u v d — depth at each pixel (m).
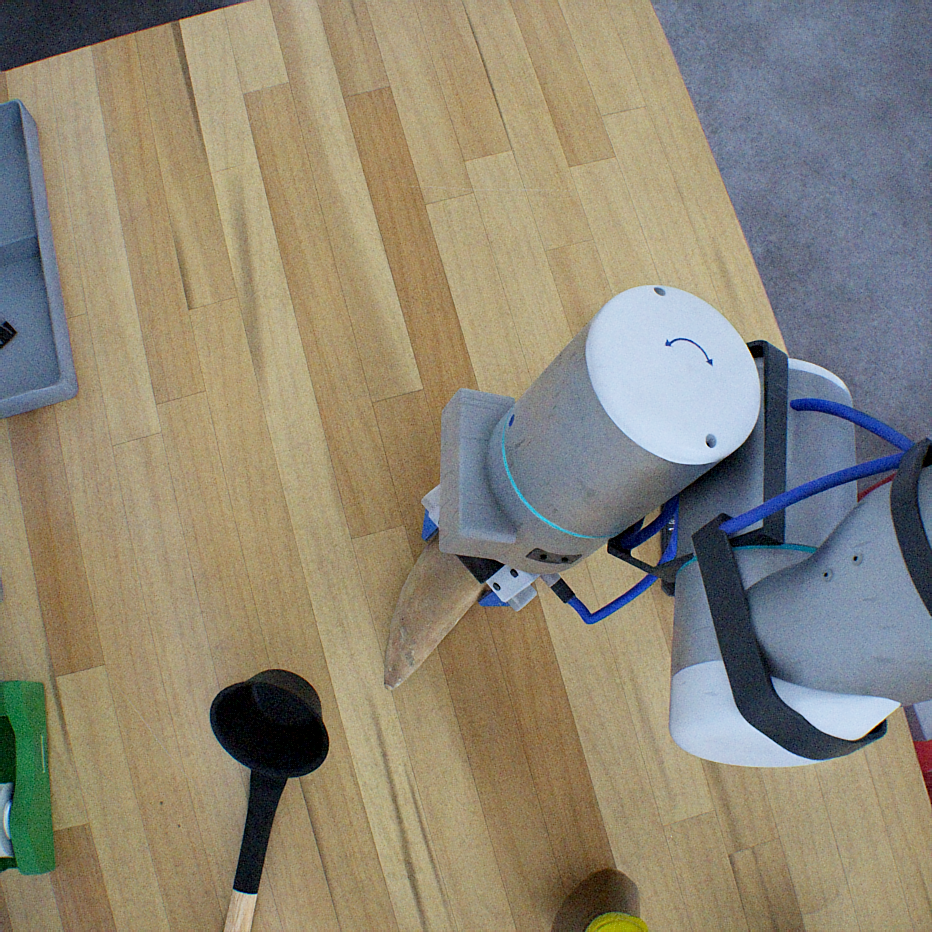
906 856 0.801
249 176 0.925
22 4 1.993
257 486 0.864
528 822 0.808
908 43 1.987
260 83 0.946
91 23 1.981
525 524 0.636
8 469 0.865
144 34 0.958
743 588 0.534
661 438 0.527
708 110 1.943
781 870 0.799
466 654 0.836
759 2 2.000
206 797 0.809
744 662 0.518
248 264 0.906
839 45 1.982
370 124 0.937
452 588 0.799
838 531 0.497
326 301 0.899
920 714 1.390
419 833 0.805
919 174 1.921
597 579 0.850
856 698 0.493
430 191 0.922
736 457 0.581
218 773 0.813
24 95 0.944
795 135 1.934
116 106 0.941
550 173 0.927
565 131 0.936
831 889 0.796
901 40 1.988
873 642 0.468
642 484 0.560
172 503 0.860
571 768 0.817
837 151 1.928
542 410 0.584
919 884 0.796
